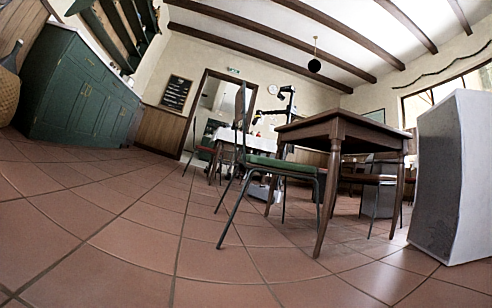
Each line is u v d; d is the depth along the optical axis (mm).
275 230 924
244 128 859
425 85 2697
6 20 415
